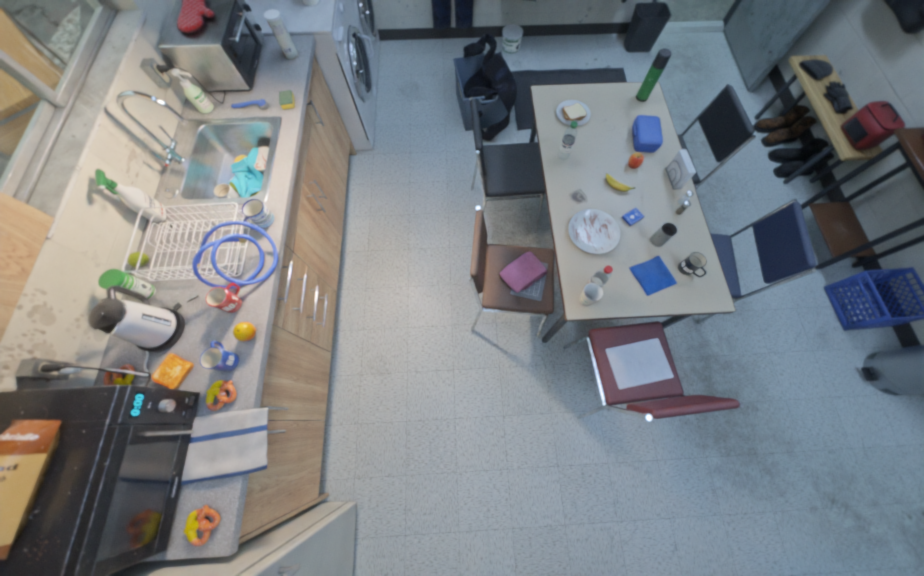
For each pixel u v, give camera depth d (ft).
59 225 3.878
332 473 6.500
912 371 6.439
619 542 6.147
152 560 3.539
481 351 7.327
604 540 6.156
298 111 5.687
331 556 5.018
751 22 9.827
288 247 5.342
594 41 10.746
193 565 3.568
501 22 10.394
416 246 8.193
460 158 9.117
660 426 6.829
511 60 10.425
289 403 5.128
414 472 6.515
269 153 5.370
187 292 4.565
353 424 6.804
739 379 7.159
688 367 7.238
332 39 6.486
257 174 5.758
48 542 2.789
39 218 2.866
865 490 6.460
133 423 3.247
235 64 5.376
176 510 3.695
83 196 4.139
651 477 6.512
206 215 4.980
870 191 7.860
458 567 6.003
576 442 6.716
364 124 8.367
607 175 5.835
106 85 4.479
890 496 6.428
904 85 7.177
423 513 6.282
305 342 5.730
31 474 2.836
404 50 10.547
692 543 6.149
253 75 5.821
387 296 7.747
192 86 5.316
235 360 4.180
